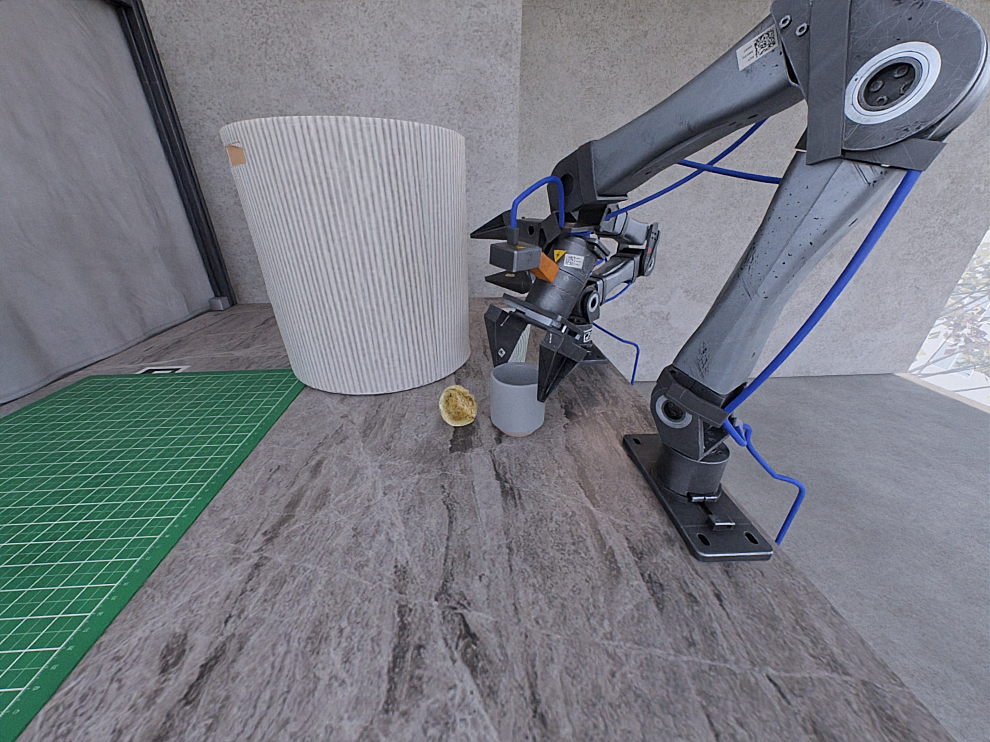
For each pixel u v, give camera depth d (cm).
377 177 49.2
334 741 23.0
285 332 63.1
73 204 74.6
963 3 169.5
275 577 33.0
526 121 182.2
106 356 80.0
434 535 36.9
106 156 82.5
